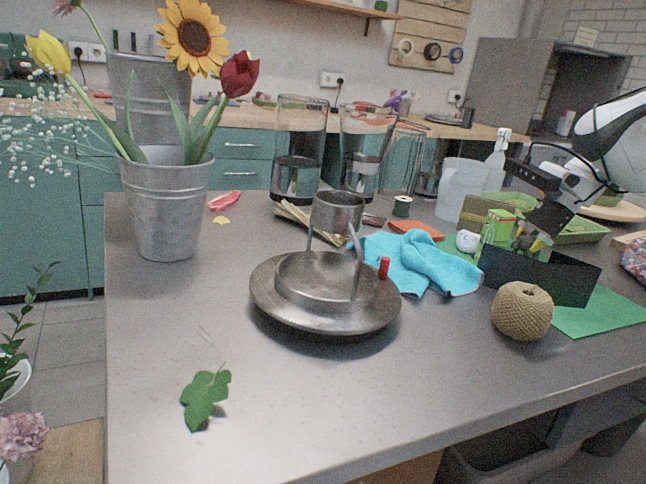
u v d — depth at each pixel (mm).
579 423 679
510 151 2988
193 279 665
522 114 2881
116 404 427
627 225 1262
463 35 3074
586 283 717
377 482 876
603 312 734
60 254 1885
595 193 817
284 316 549
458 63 3069
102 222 1903
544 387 536
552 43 2658
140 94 763
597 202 1282
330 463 397
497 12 3149
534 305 598
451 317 661
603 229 1089
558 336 650
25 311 981
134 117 783
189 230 695
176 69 771
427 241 856
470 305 703
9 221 1749
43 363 1643
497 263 741
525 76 2843
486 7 3093
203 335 543
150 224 664
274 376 492
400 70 3012
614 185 1270
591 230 1116
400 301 622
